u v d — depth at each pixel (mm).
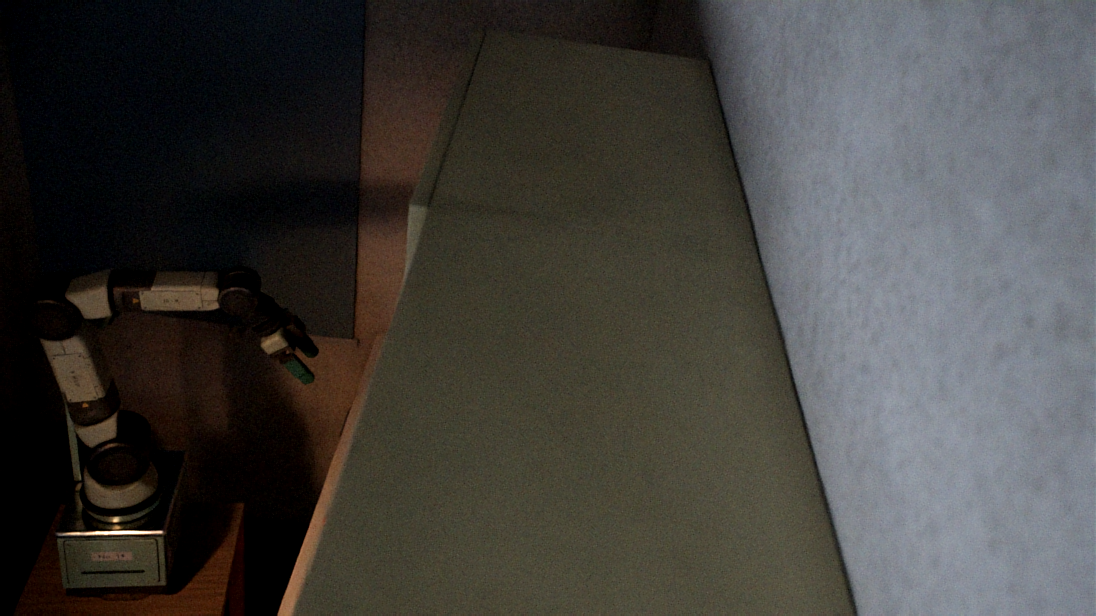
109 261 2908
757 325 901
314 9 2524
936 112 616
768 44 1122
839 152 800
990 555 480
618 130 1242
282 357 2040
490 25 2542
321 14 2530
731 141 1259
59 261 2913
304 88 2628
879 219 687
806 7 974
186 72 2618
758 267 993
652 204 1080
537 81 1347
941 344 562
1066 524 422
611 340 849
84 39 2586
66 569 2204
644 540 658
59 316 1920
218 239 2860
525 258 946
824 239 807
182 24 2556
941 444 546
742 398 805
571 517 667
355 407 2697
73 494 2241
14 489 3127
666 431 756
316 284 2924
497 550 634
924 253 603
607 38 2549
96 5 2541
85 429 2079
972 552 497
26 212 2852
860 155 747
